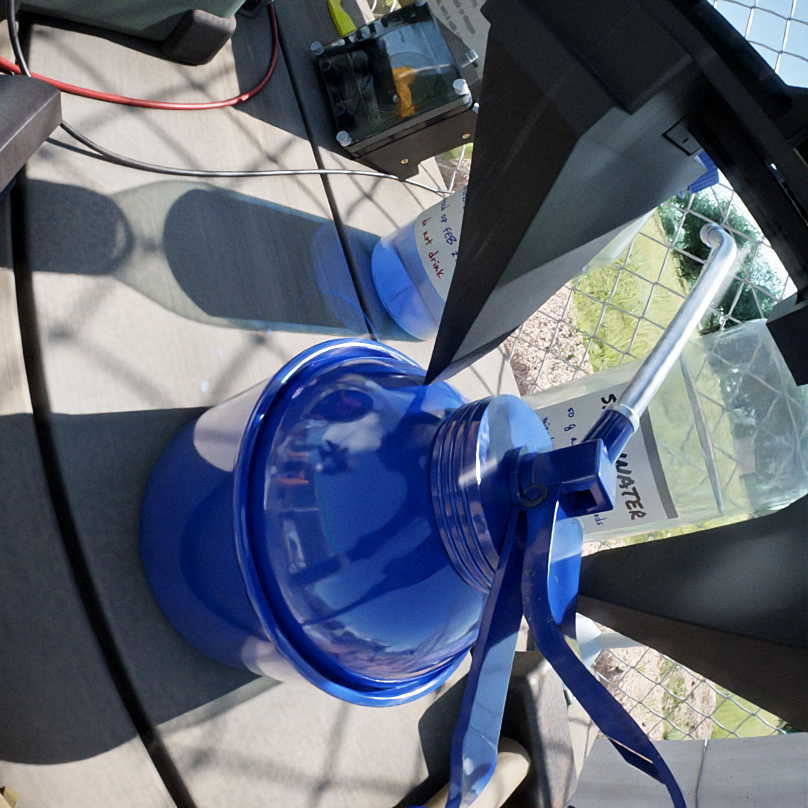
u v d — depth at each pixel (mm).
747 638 53
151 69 181
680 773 488
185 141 189
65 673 102
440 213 237
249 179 214
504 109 59
